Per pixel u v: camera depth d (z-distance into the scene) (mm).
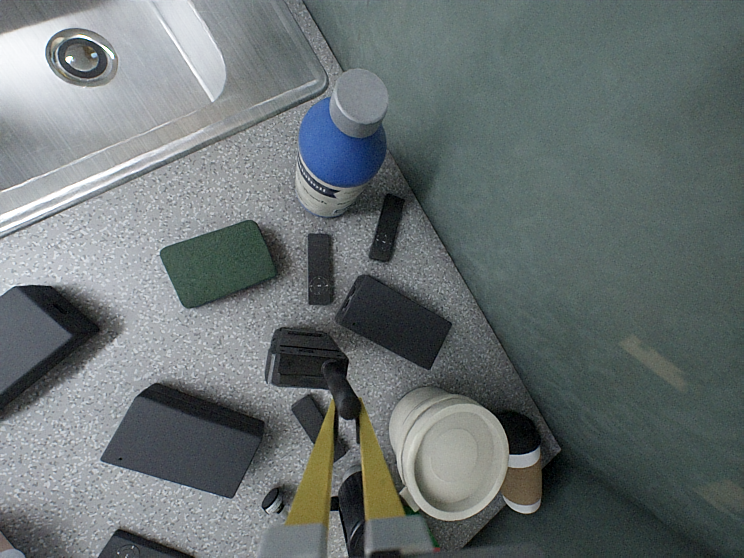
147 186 310
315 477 110
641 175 170
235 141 333
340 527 351
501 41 193
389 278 375
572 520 379
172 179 316
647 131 157
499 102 218
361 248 367
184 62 476
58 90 433
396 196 371
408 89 291
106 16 451
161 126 313
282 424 338
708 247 162
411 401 351
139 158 306
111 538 287
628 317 227
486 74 214
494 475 318
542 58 179
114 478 296
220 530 319
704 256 166
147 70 463
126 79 455
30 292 257
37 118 426
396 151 369
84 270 294
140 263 306
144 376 305
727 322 174
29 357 251
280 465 336
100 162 298
